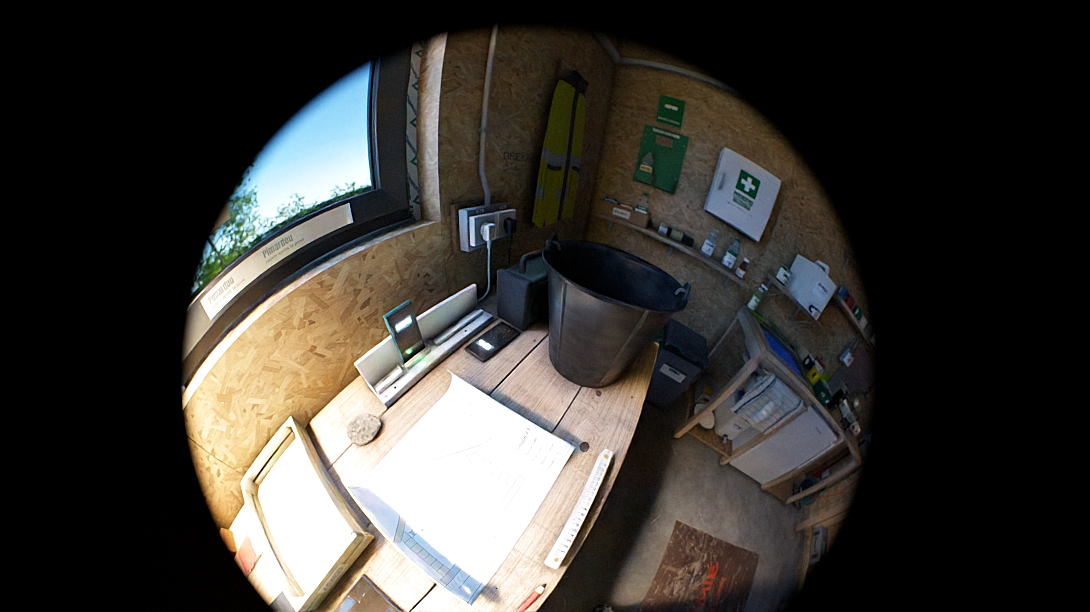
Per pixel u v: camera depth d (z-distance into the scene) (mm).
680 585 637
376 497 303
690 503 964
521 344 596
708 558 711
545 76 282
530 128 446
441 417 433
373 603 166
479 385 497
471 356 552
